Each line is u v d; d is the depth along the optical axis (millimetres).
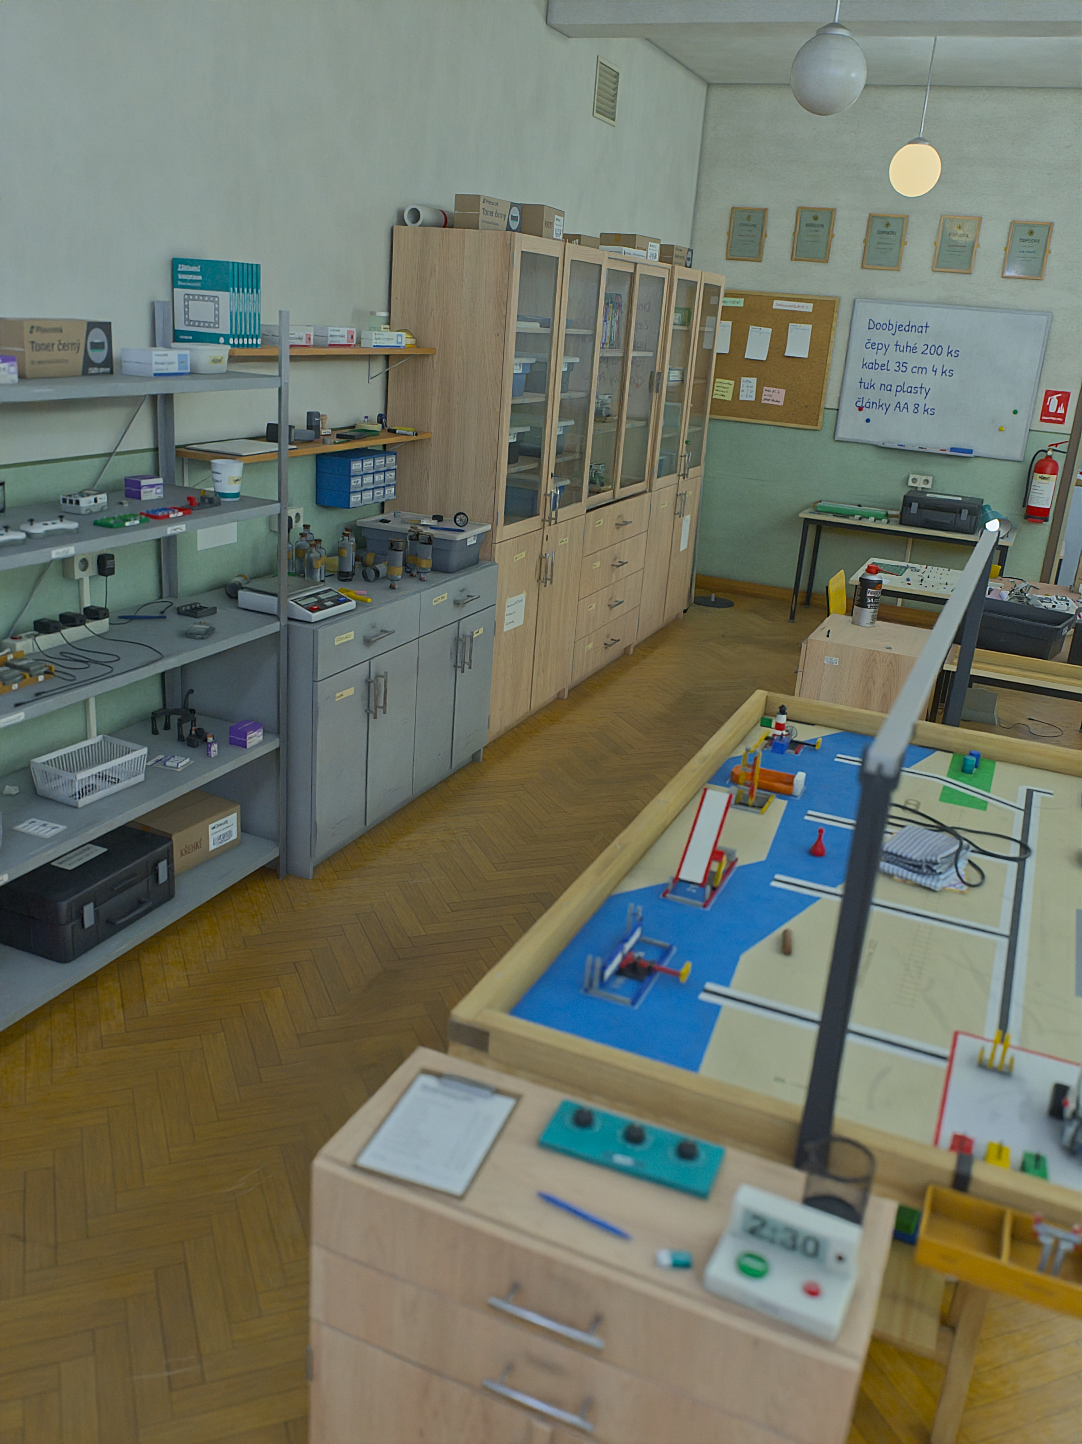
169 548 3776
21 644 3116
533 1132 1661
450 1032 1930
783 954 2303
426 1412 1619
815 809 3009
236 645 3466
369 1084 2952
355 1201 1559
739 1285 1385
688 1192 1561
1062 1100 1846
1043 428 7487
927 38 6062
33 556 2693
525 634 5283
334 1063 3022
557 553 5443
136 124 3325
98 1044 3020
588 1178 1581
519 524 4984
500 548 4855
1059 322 7288
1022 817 3060
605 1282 1428
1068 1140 1783
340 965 3464
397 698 4226
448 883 4002
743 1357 1377
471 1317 1534
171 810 3758
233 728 3657
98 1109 2784
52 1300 2253
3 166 2952
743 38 6398
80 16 3072
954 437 7698
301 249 4133
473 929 3721
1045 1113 1883
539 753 5227
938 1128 1829
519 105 5395
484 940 3662
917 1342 2025
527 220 4948
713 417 8280
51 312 3185
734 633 7491
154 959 3418
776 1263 1420
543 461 5091
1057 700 6615
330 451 4102
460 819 4502
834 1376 1333
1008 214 7236
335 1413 1697
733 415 8225
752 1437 1404
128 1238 2416
